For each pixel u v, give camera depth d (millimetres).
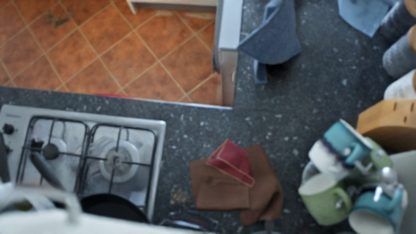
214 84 1885
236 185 844
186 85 1895
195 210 840
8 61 2025
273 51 761
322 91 899
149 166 853
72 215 278
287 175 847
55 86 1952
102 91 1921
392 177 491
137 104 924
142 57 1960
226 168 856
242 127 888
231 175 852
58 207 859
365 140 647
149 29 2006
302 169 848
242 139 879
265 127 884
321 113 883
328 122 875
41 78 1973
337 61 919
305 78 912
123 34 2010
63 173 883
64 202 862
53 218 293
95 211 807
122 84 1923
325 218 652
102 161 878
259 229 817
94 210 808
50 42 2037
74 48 2011
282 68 924
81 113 922
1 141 758
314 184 739
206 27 1984
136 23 2025
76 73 1966
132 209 802
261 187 833
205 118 901
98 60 1976
